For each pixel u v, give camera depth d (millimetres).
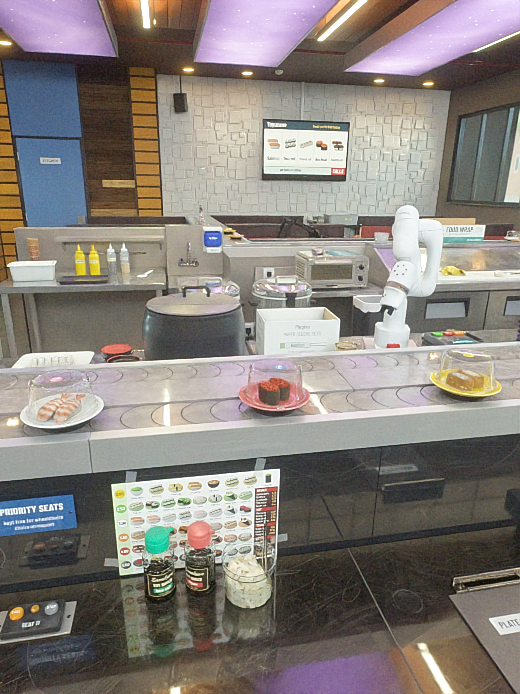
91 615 886
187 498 943
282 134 7179
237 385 1095
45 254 3342
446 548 1063
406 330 1794
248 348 1915
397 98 7445
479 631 859
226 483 949
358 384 1110
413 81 6955
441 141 7792
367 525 1067
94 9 3447
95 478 902
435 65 4867
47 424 873
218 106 6998
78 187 6675
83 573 964
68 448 851
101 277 3057
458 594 937
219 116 7024
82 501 912
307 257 3278
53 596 925
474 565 1016
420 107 7535
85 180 6660
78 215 6789
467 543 1079
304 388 1018
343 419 942
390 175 7802
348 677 780
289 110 7200
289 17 3554
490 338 2023
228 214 7514
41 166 6506
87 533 936
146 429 892
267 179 7347
